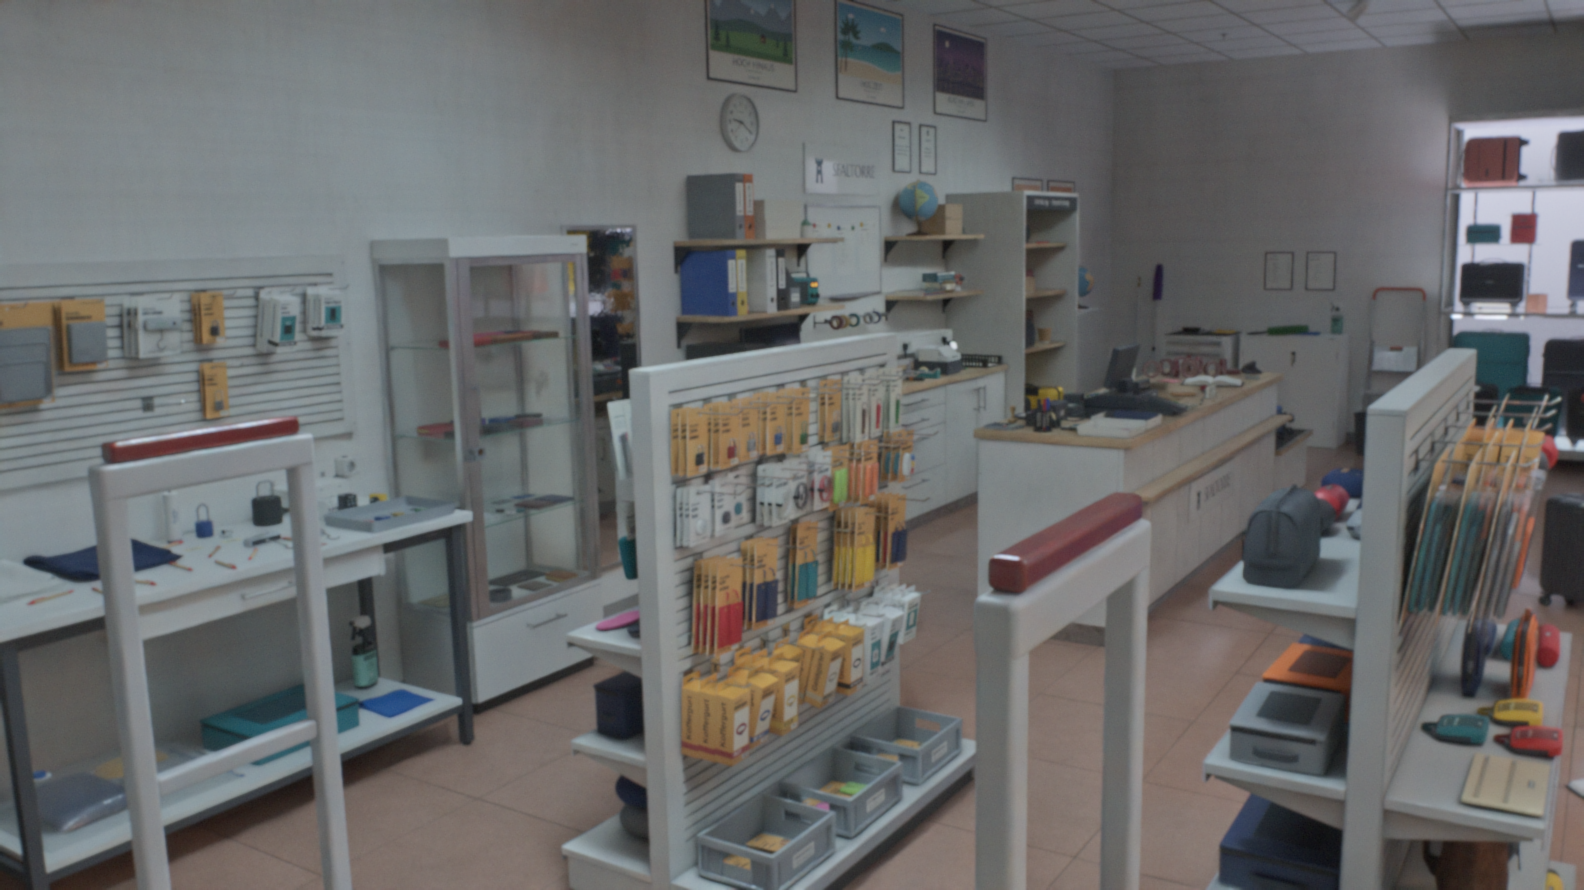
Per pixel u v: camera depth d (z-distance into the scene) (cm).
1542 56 949.2
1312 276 1062.0
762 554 344.6
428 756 446.6
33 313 361.3
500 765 437.9
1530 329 979.0
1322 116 1039.7
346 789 420.2
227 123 422.3
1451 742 253.4
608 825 362.6
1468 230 975.5
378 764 440.3
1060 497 548.2
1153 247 1131.4
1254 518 241.4
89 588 352.7
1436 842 274.4
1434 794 230.3
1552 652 293.4
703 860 330.7
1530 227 956.1
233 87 423.1
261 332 429.9
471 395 466.2
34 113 370.0
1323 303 1060.8
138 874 180.3
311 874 363.0
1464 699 276.3
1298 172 1056.2
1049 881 351.7
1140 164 1126.7
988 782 102.3
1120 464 531.7
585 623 527.5
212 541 407.4
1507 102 966.4
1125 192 1137.7
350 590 478.2
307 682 202.4
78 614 331.0
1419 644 260.3
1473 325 1000.2
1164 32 922.0
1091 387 1134.9
